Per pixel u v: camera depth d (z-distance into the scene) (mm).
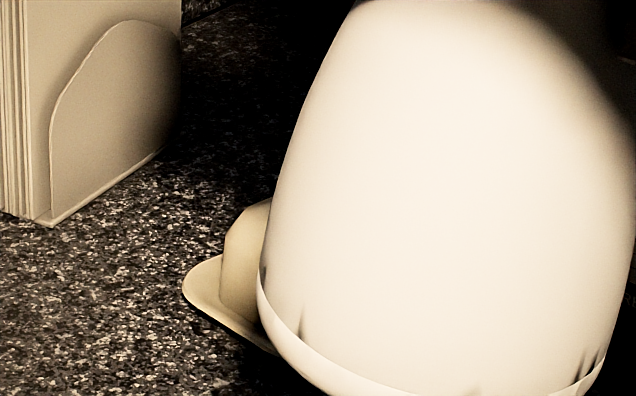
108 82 1039
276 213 547
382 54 502
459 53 488
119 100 1055
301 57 1263
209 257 1002
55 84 1004
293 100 1197
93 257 996
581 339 530
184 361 905
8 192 1022
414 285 507
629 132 512
